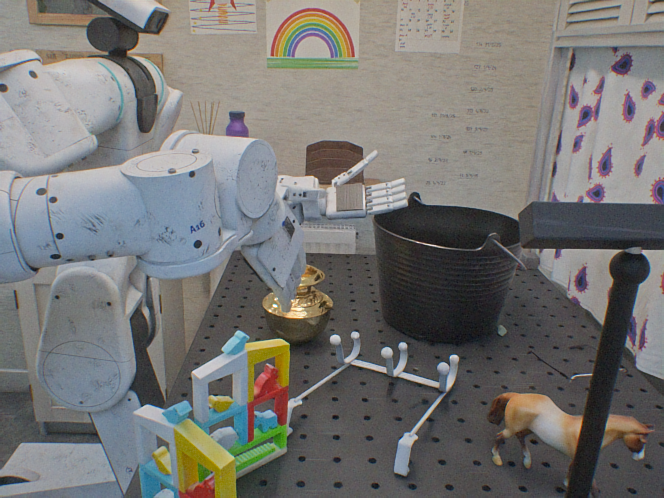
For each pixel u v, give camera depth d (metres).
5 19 1.804
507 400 0.822
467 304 1.137
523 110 1.915
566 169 1.532
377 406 0.971
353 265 1.606
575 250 1.413
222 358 0.731
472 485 0.800
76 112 0.711
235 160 0.521
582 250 1.386
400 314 1.204
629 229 0.399
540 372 1.096
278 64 1.856
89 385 0.950
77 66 0.734
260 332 1.208
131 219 0.465
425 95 1.895
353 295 1.409
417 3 1.800
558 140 1.573
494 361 1.129
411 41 1.837
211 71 1.863
